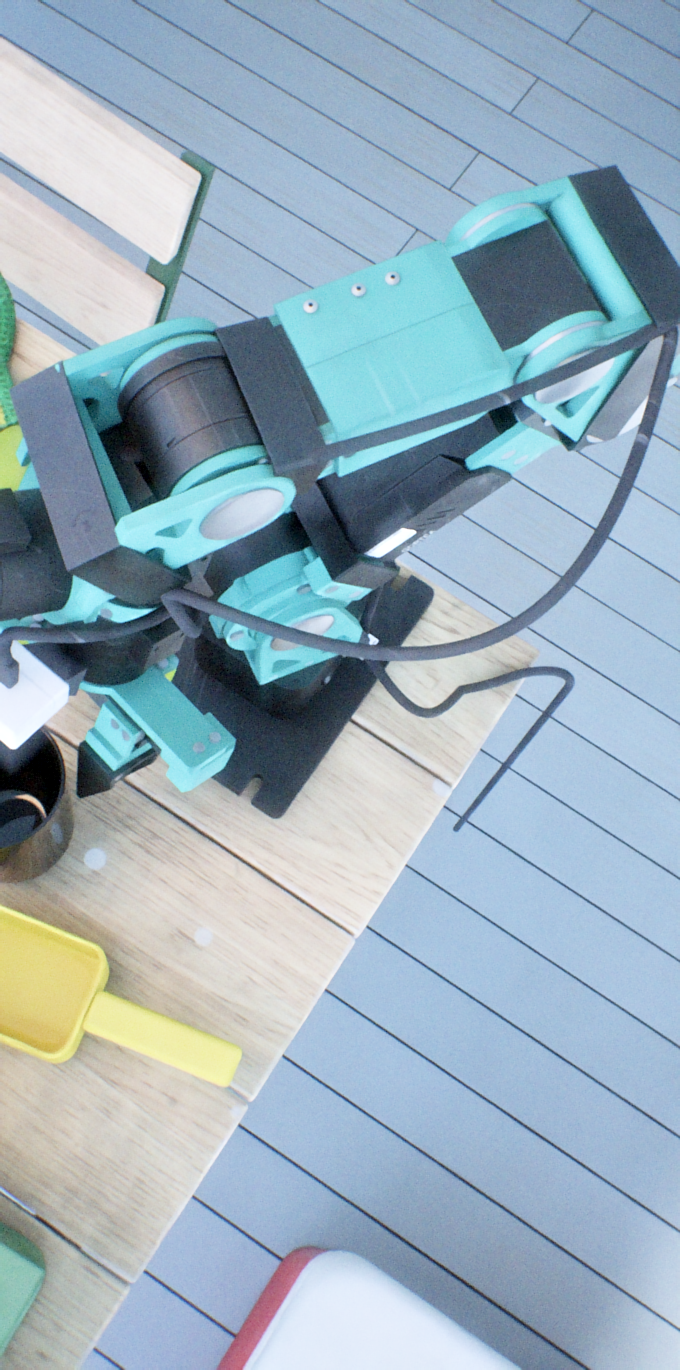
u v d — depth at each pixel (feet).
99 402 1.892
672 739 5.403
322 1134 4.746
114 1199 2.426
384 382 1.814
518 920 5.084
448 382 1.814
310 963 2.606
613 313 1.868
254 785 2.716
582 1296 4.653
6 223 3.201
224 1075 2.393
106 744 2.238
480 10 6.625
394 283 1.857
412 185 6.215
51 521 1.792
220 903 2.628
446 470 2.152
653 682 5.479
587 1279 4.673
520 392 1.785
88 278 3.166
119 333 3.206
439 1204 4.707
